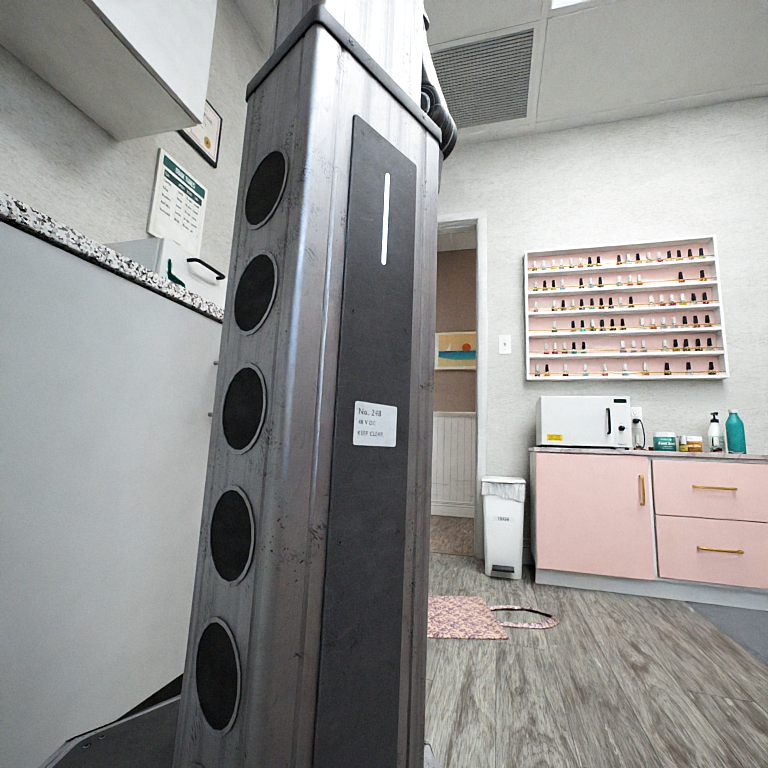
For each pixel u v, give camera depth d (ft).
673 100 7.388
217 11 5.714
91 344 2.128
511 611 4.866
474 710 2.976
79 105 3.766
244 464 0.908
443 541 8.546
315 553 0.853
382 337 1.053
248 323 0.993
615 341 7.192
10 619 1.778
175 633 2.671
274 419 0.849
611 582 5.720
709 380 6.728
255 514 0.846
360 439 0.965
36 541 1.875
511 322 7.772
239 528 0.880
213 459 1.017
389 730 0.960
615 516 5.677
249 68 6.430
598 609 5.028
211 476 1.011
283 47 1.079
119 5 3.071
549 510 5.916
